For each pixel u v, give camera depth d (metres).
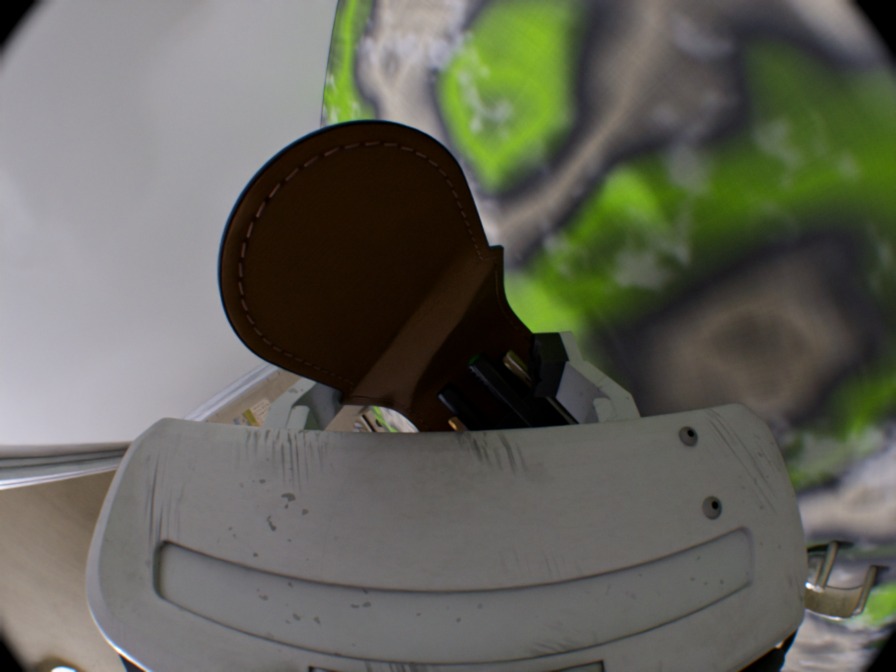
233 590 0.051
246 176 0.287
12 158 0.055
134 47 0.084
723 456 0.067
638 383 0.163
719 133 0.071
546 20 0.089
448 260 0.080
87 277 0.205
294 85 0.219
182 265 0.329
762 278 0.084
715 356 0.116
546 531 0.061
